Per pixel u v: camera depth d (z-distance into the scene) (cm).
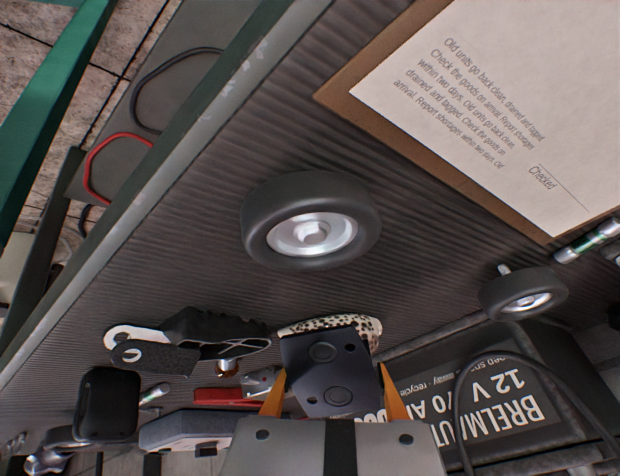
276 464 16.6
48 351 31.9
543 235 28.8
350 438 18.1
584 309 46.2
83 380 34.8
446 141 19.2
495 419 35.2
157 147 20.2
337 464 16.5
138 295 27.0
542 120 19.0
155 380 41.8
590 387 39.1
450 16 14.0
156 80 74.2
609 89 18.1
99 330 30.3
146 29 85.6
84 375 35.2
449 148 19.6
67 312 27.4
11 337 67.9
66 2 62.5
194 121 17.1
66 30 50.7
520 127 19.2
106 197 96.7
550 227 27.8
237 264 25.9
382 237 26.1
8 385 36.6
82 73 48.5
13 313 70.7
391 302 34.9
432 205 24.1
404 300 35.1
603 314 49.2
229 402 47.7
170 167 18.7
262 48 14.7
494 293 29.0
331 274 29.0
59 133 103.0
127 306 28.0
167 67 71.7
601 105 18.9
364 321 33.9
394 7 13.9
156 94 76.6
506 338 37.4
